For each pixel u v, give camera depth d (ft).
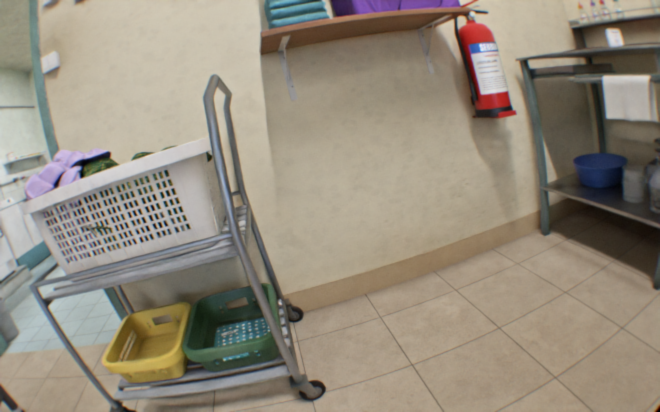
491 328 3.193
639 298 2.537
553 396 2.023
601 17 3.479
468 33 3.562
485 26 3.515
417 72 4.040
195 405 2.979
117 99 3.505
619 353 2.054
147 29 3.365
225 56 3.628
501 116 3.734
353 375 3.109
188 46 3.519
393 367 3.084
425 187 4.409
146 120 3.637
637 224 3.859
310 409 2.752
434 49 4.001
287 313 4.221
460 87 4.176
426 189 4.418
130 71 3.456
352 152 4.142
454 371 2.781
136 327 3.676
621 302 2.647
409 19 3.242
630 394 1.568
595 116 4.456
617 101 2.433
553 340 2.655
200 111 3.732
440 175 4.408
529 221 4.844
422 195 4.428
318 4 2.903
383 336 3.614
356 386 2.943
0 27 7.279
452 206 4.545
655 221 2.481
